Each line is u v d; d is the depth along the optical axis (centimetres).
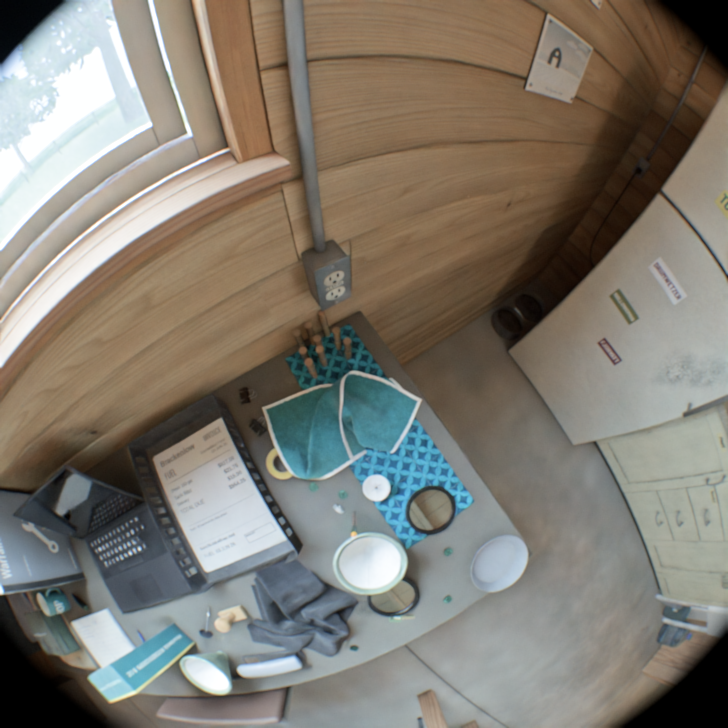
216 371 49.6
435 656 72.5
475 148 35.7
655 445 72.6
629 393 73.6
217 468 47.0
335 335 52.3
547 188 60.7
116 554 34.0
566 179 61.6
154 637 21.8
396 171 33.6
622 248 56.5
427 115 26.6
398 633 33.8
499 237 72.4
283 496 46.2
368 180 32.8
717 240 24.6
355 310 62.4
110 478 43.3
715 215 22.1
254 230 30.0
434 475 48.4
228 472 46.9
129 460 46.0
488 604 85.4
